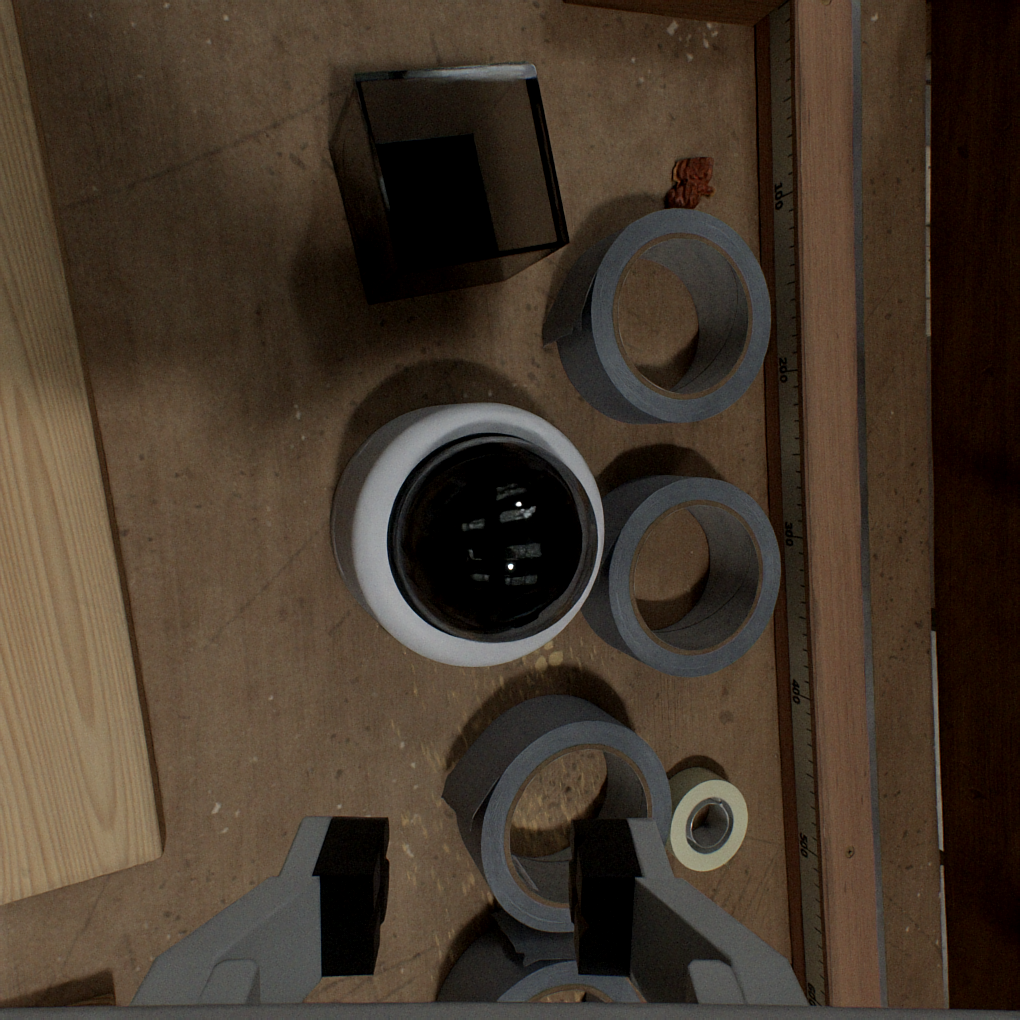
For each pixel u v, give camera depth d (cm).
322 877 11.8
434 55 38.7
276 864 38.7
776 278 45.3
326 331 37.8
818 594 45.6
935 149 50.2
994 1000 53.1
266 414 37.0
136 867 36.5
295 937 11.4
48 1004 35.6
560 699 42.6
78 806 33.6
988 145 47.0
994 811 51.3
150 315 35.0
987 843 52.1
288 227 36.8
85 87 33.6
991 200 47.1
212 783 37.4
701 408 40.5
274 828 38.6
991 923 52.6
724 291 42.3
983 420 48.9
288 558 37.9
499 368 41.1
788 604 47.3
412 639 33.8
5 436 31.7
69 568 32.8
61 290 32.0
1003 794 50.6
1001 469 48.1
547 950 40.1
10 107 31.0
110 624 33.5
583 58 41.6
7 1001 35.0
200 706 36.9
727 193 45.4
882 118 49.1
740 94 45.2
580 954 12.2
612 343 38.4
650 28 42.9
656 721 46.3
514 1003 8.7
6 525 31.9
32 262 31.6
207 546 36.5
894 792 53.6
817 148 43.2
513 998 38.9
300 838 12.6
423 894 41.7
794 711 47.9
